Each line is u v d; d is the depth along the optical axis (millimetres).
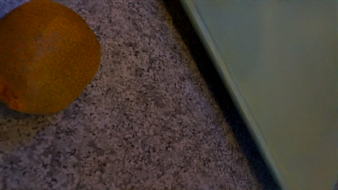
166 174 223
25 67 138
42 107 149
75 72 152
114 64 214
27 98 143
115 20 220
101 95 204
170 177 225
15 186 166
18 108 145
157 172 219
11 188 165
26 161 171
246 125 255
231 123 271
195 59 259
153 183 216
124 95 214
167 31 246
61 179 181
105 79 208
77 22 157
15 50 138
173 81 241
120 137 207
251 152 280
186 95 247
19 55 137
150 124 222
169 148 228
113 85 211
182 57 251
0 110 168
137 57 226
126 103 214
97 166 194
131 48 224
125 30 224
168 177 224
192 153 240
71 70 150
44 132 179
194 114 248
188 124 243
